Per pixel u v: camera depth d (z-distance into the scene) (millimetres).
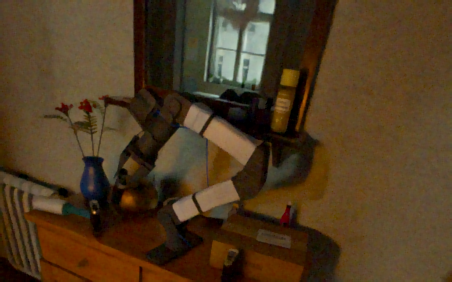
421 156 789
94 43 1022
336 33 748
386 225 899
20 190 1358
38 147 1352
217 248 816
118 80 1047
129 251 854
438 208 825
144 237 931
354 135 830
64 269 1022
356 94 787
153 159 773
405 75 730
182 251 879
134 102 705
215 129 678
